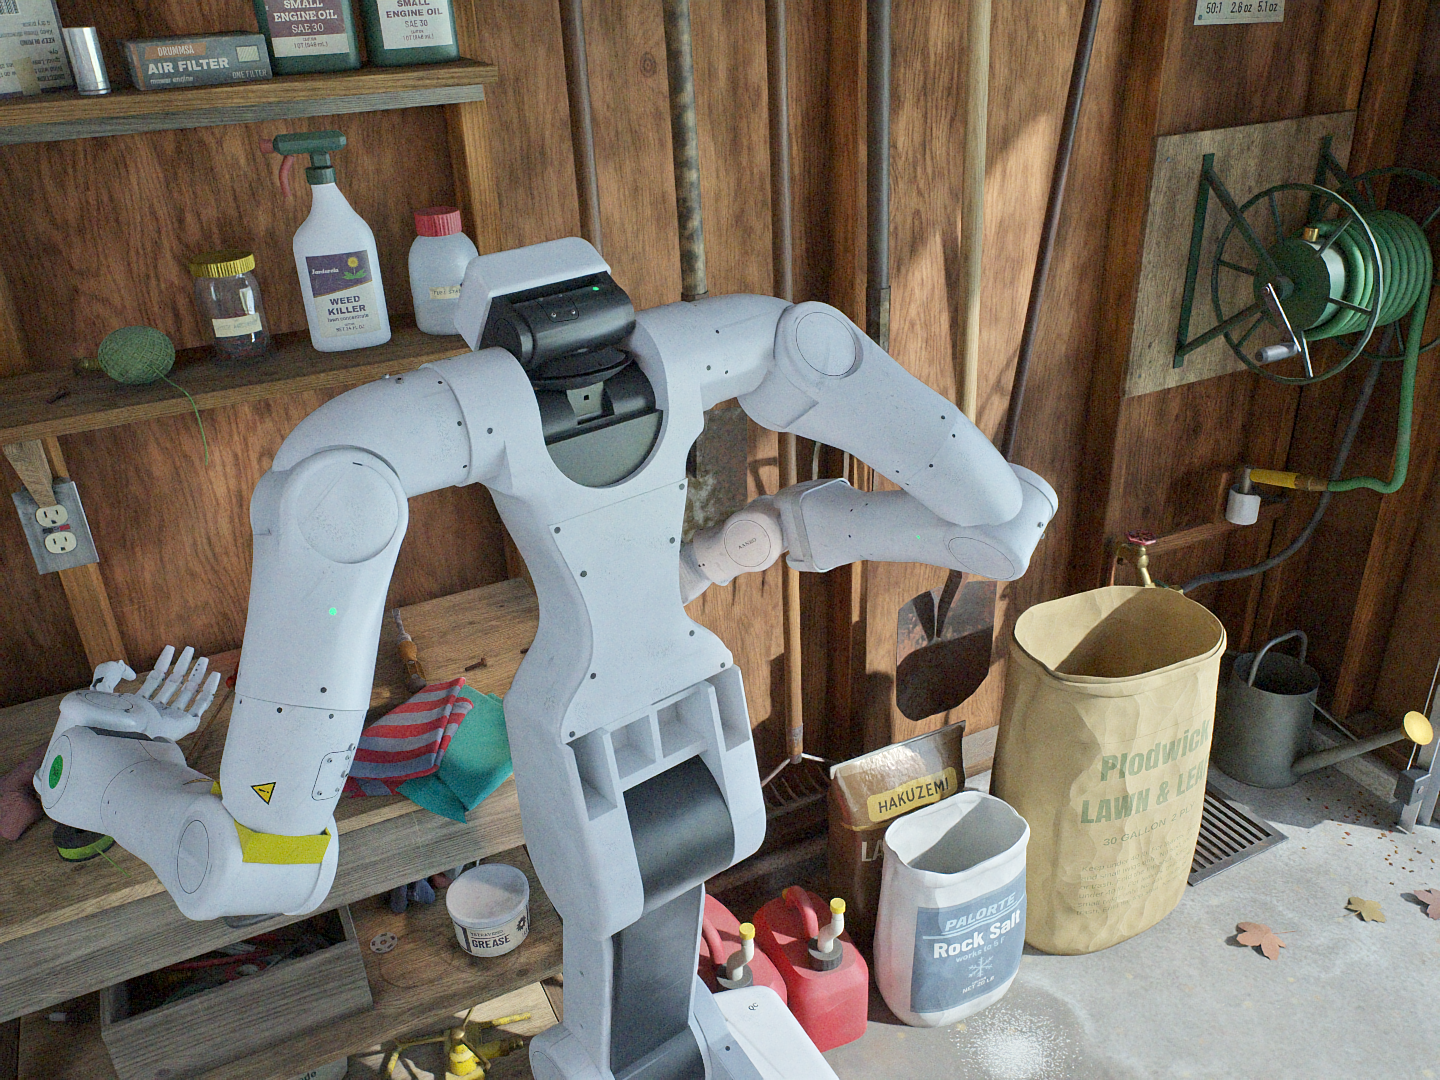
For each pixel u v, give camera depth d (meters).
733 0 1.724
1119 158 2.145
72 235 1.473
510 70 1.625
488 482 0.981
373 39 1.343
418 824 1.409
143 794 0.948
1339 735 2.637
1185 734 2.005
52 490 1.459
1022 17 1.949
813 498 1.374
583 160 1.542
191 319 1.573
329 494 0.848
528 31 1.615
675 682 1.096
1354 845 2.406
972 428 1.117
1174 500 2.611
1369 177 2.129
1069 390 2.336
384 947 1.647
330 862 0.870
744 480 1.882
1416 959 2.141
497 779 1.395
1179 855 2.142
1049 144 2.076
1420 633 2.492
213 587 1.732
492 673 1.604
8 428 1.268
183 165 1.496
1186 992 2.095
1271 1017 2.041
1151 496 2.572
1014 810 2.017
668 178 1.789
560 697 1.035
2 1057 1.509
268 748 0.819
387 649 1.669
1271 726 2.508
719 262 1.884
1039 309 2.081
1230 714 2.577
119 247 1.501
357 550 0.860
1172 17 1.975
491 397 0.919
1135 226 2.148
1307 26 2.230
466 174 1.574
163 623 1.721
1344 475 2.569
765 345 1.069
